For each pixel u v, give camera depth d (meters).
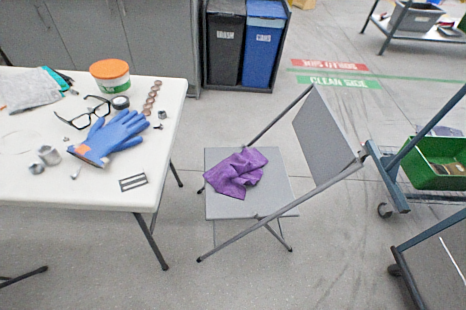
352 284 1.180
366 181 1.617
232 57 1.992
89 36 1.697
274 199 0.957
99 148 0.630
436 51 3.140
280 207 0.934
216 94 2.179
